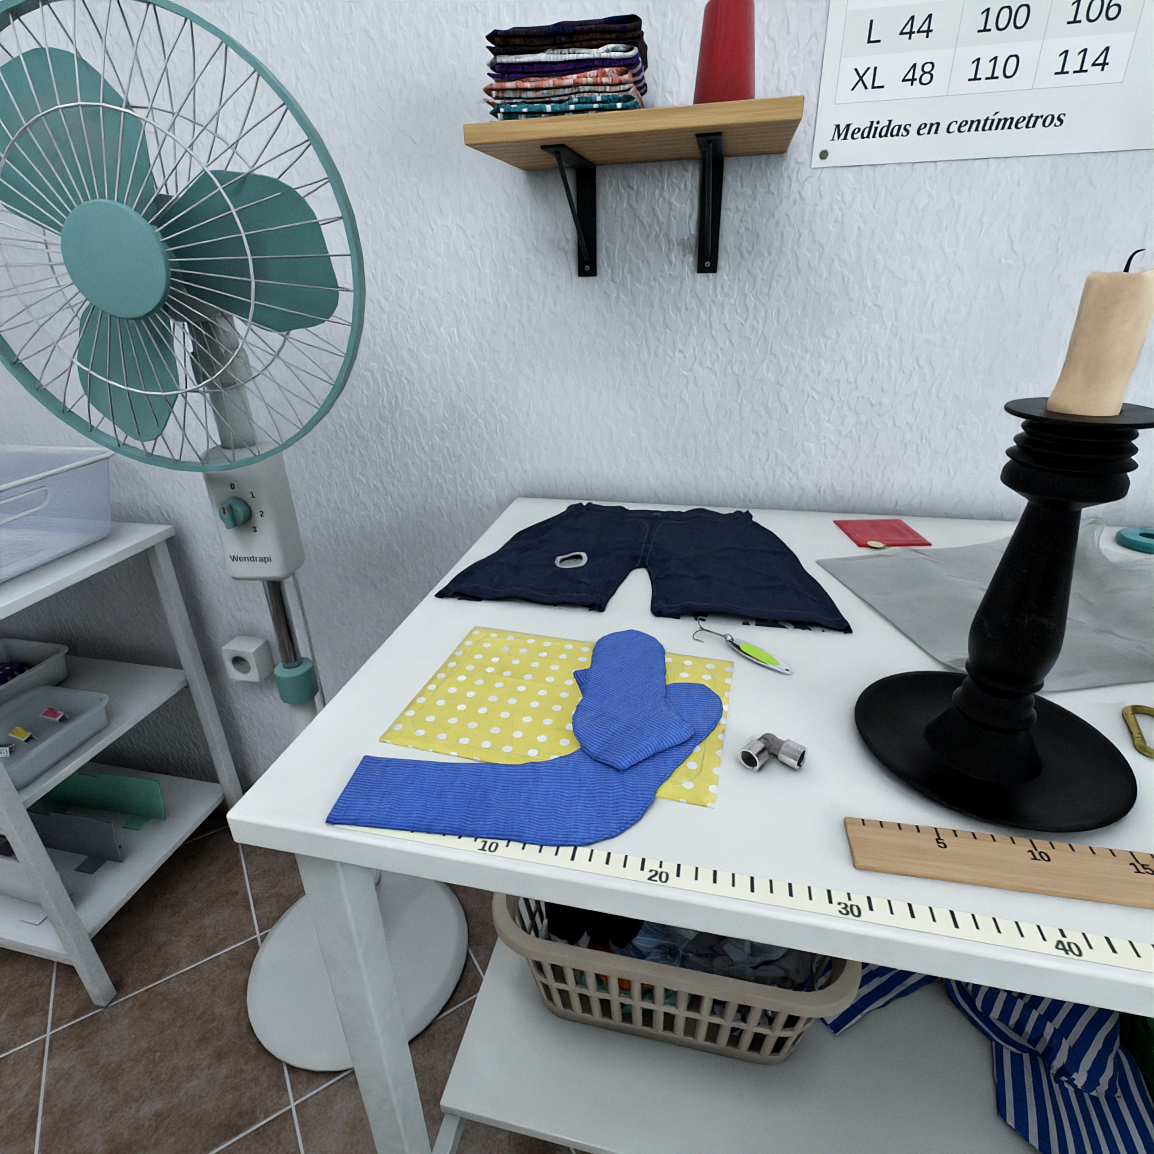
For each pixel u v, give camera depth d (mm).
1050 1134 707
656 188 781
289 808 419
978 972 324
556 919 788
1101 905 339
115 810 1314
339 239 894
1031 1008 783
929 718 478
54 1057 1026
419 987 1083
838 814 401
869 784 423
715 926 354
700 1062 797
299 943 1156
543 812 405
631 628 613
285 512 806
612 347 869
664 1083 778
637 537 804
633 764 433
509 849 384
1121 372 328
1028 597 381
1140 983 304
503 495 996
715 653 570
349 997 513
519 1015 854
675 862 372
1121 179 679
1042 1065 765
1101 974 308
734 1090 769
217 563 1186
